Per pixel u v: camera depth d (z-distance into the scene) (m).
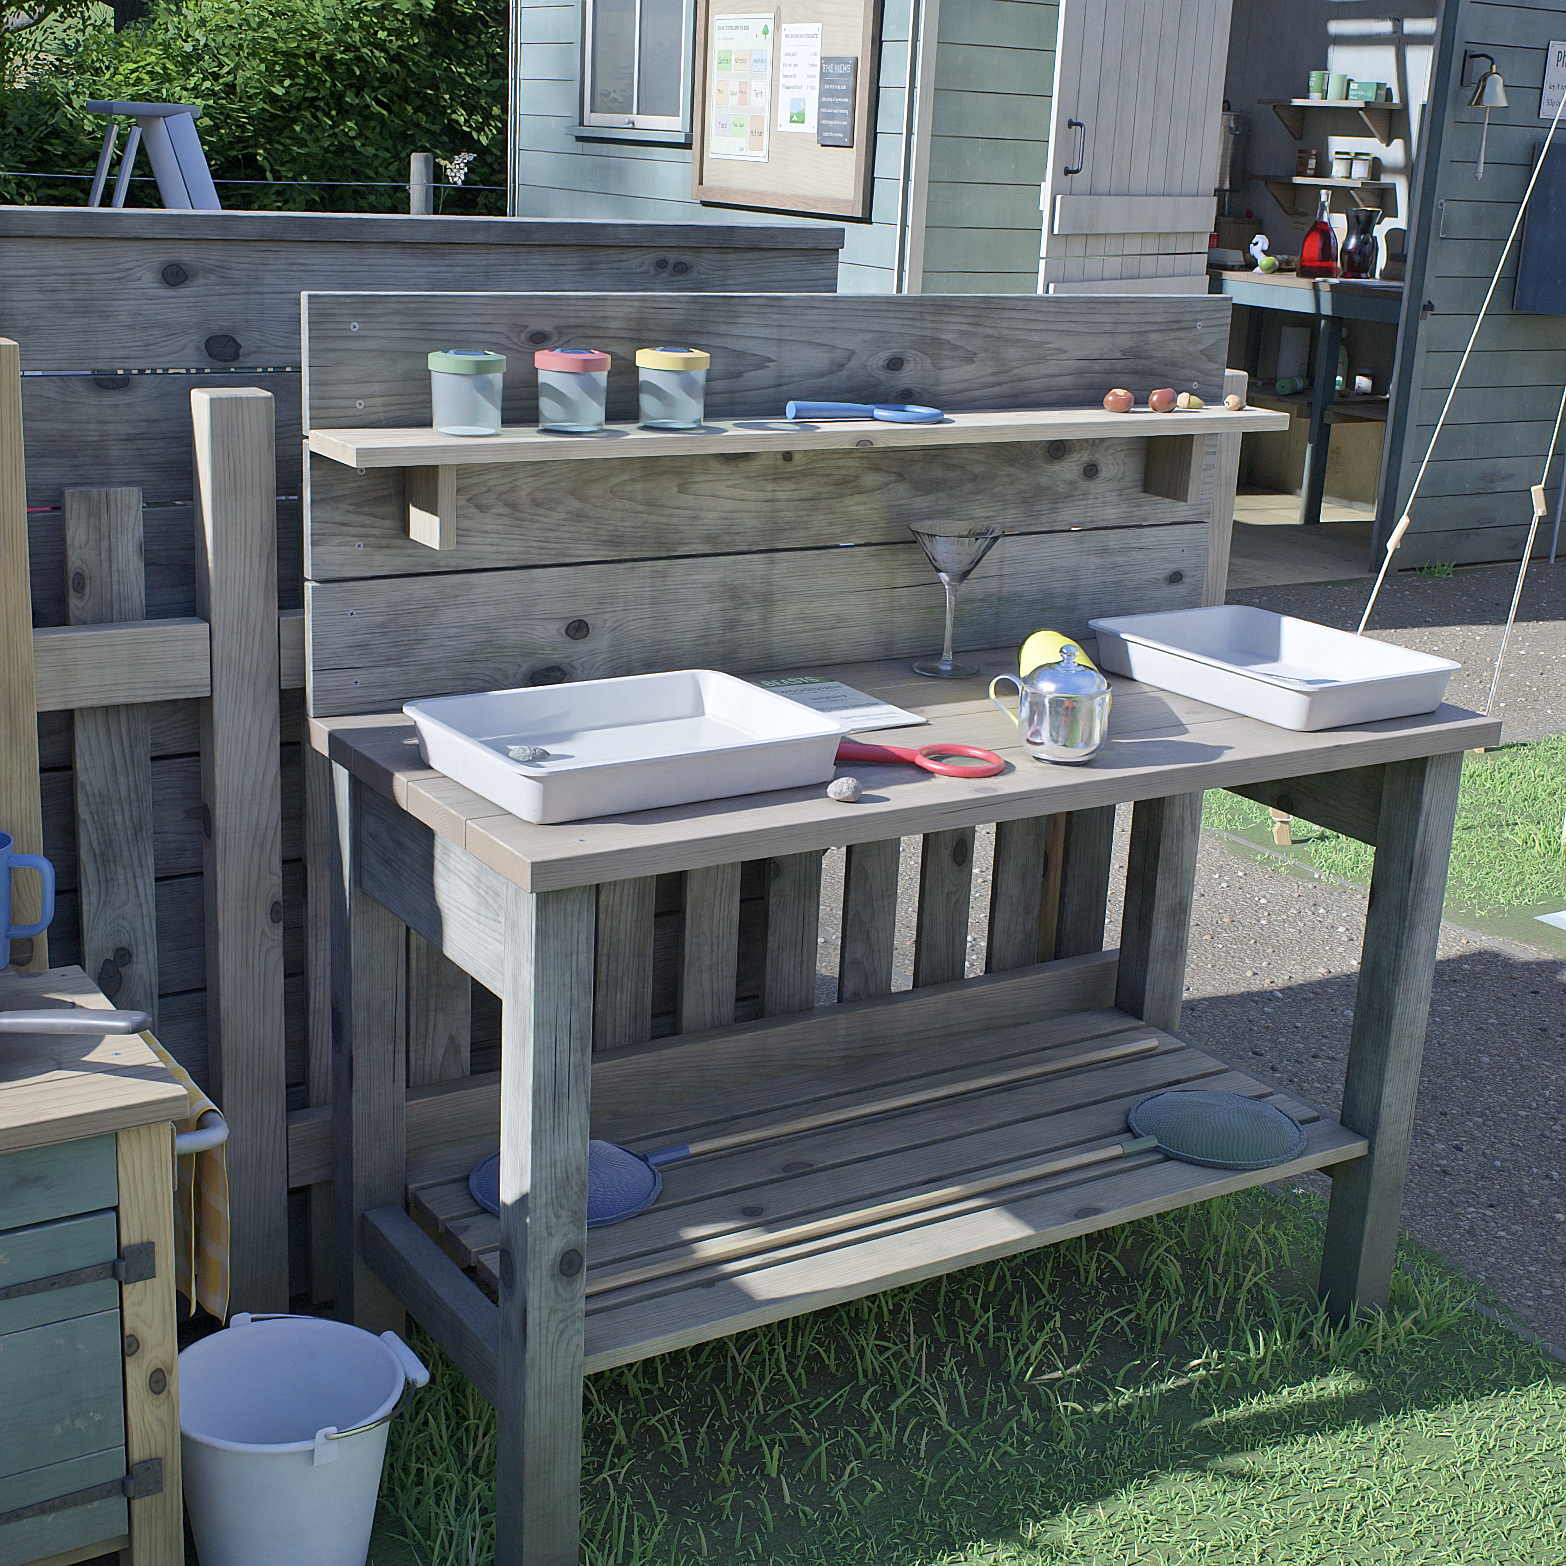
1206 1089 2.714
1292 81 8.928
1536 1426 2.490
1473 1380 2.590
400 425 2.217
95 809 2.239
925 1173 2.477
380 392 2.197
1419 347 7.304
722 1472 2.300
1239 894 4.238
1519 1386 2.577
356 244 2.296
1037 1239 2.360
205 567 2.210
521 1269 2.011
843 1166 2.503
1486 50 7.139
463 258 2.363
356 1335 2.192
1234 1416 2.492
